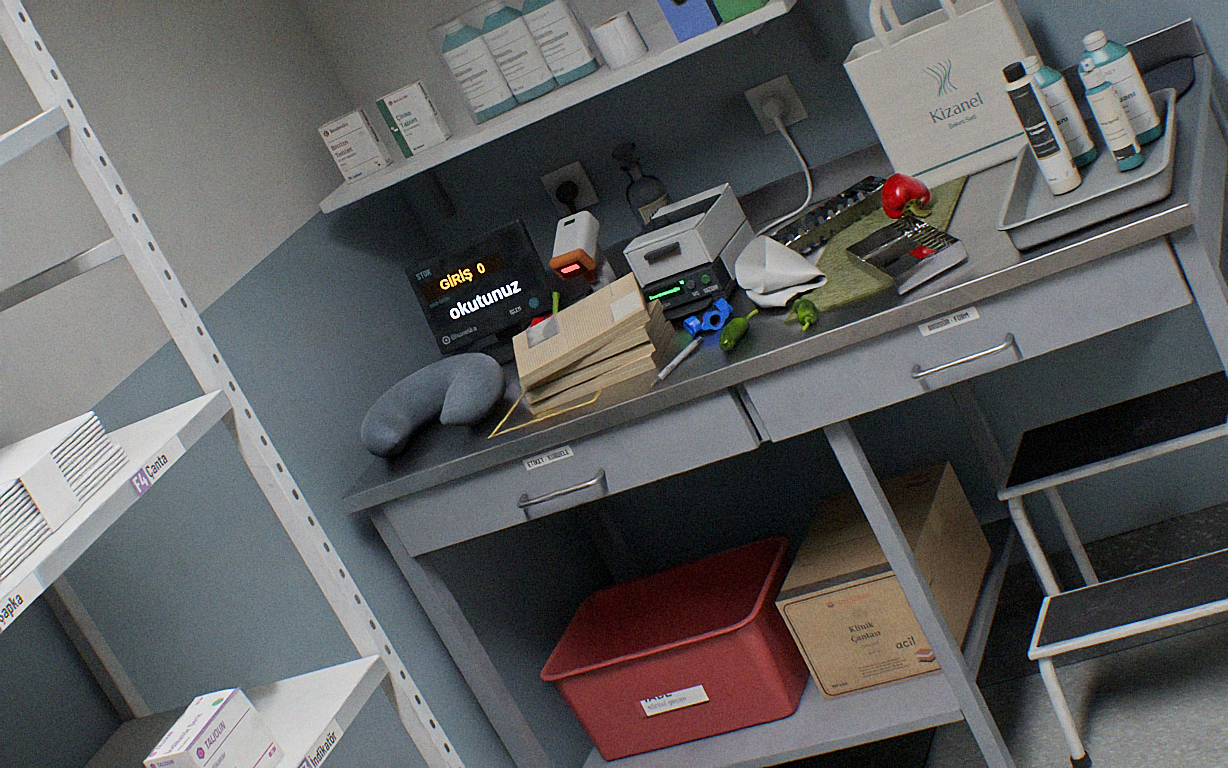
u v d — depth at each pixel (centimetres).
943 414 340.4
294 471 309.7
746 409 285.1
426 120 325.4
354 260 343.3
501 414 309.4
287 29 349.8
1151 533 333.7
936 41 293.0
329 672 237.1
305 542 232.2
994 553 328.6
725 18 293.1
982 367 262.2
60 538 198.5
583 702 325.7
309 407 318.6
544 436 291.6
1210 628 311.5
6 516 198.4
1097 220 249.9
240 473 298.5
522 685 342.7
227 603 286.0
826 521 326.4
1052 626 294.7
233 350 307.1
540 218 354.7
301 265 329.7
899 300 263.7
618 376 293.8
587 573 373.6
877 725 296.6
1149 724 296.0
